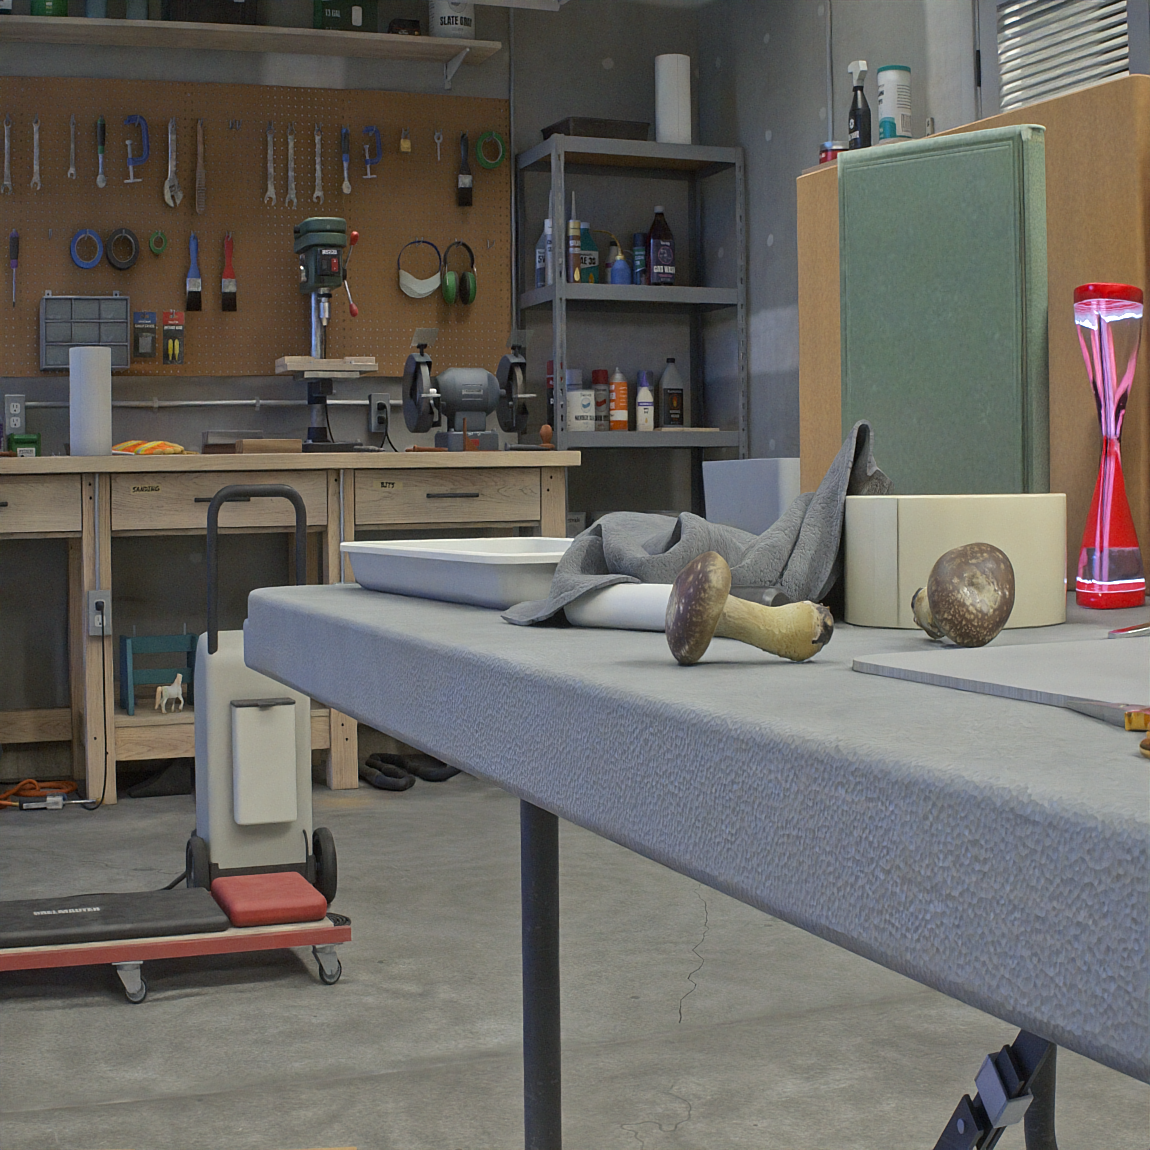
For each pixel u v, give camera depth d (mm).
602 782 572
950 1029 3034
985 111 4998
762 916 3908
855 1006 3197
